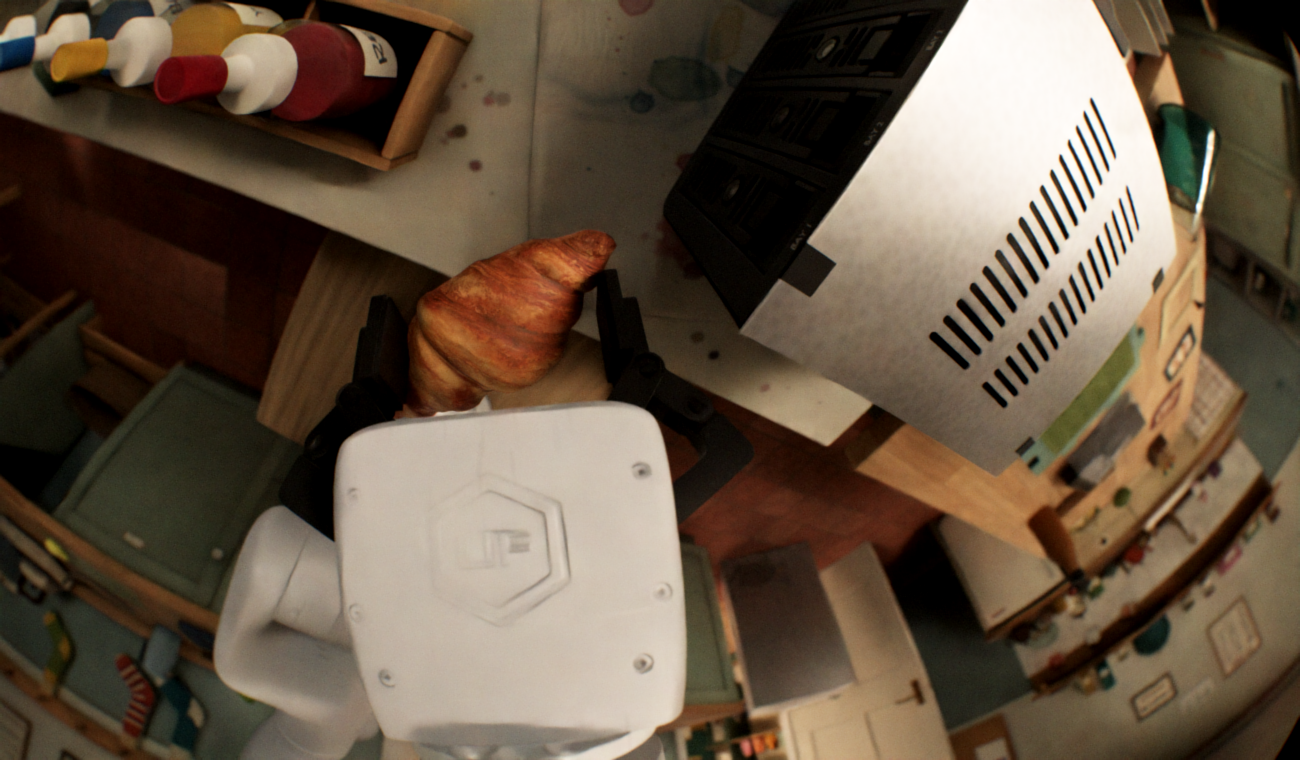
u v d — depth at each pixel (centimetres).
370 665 9.1
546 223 28.3
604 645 9.7
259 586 22.1
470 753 8.2
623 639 9.8
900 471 45.3
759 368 37.0
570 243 16.3
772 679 159.2
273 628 25.2
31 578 51.7
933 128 9.5
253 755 23.0
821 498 190.0
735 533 202.7
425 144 24.2
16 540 50.8
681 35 20.5
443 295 16.1
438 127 23.6
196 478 94.1
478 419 12.2
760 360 36.5
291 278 109.6
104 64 6.3
